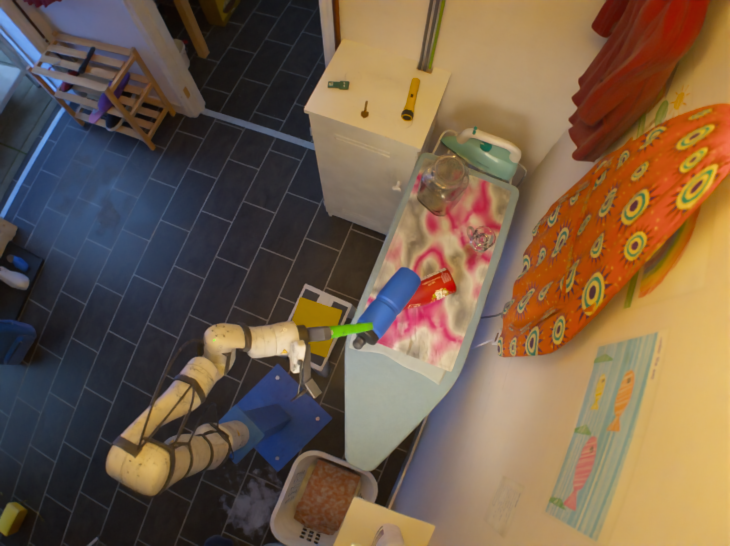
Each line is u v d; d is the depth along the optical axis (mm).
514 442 909
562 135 1489
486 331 1606
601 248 653
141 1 1691
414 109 1411
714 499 327
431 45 1360
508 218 1467
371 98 1422
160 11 2800
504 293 1554
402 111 1386
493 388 1234
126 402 2176
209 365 880
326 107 1415
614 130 819
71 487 2061
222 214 2416
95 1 1711
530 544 636
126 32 1899
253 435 1389
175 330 2267
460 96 1547
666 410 463
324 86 1435
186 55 2586
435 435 1729
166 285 2324
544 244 1013
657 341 537
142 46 1983
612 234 618
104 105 2150
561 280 808
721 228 470
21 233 2410
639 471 464
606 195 706
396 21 1316
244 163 2488
